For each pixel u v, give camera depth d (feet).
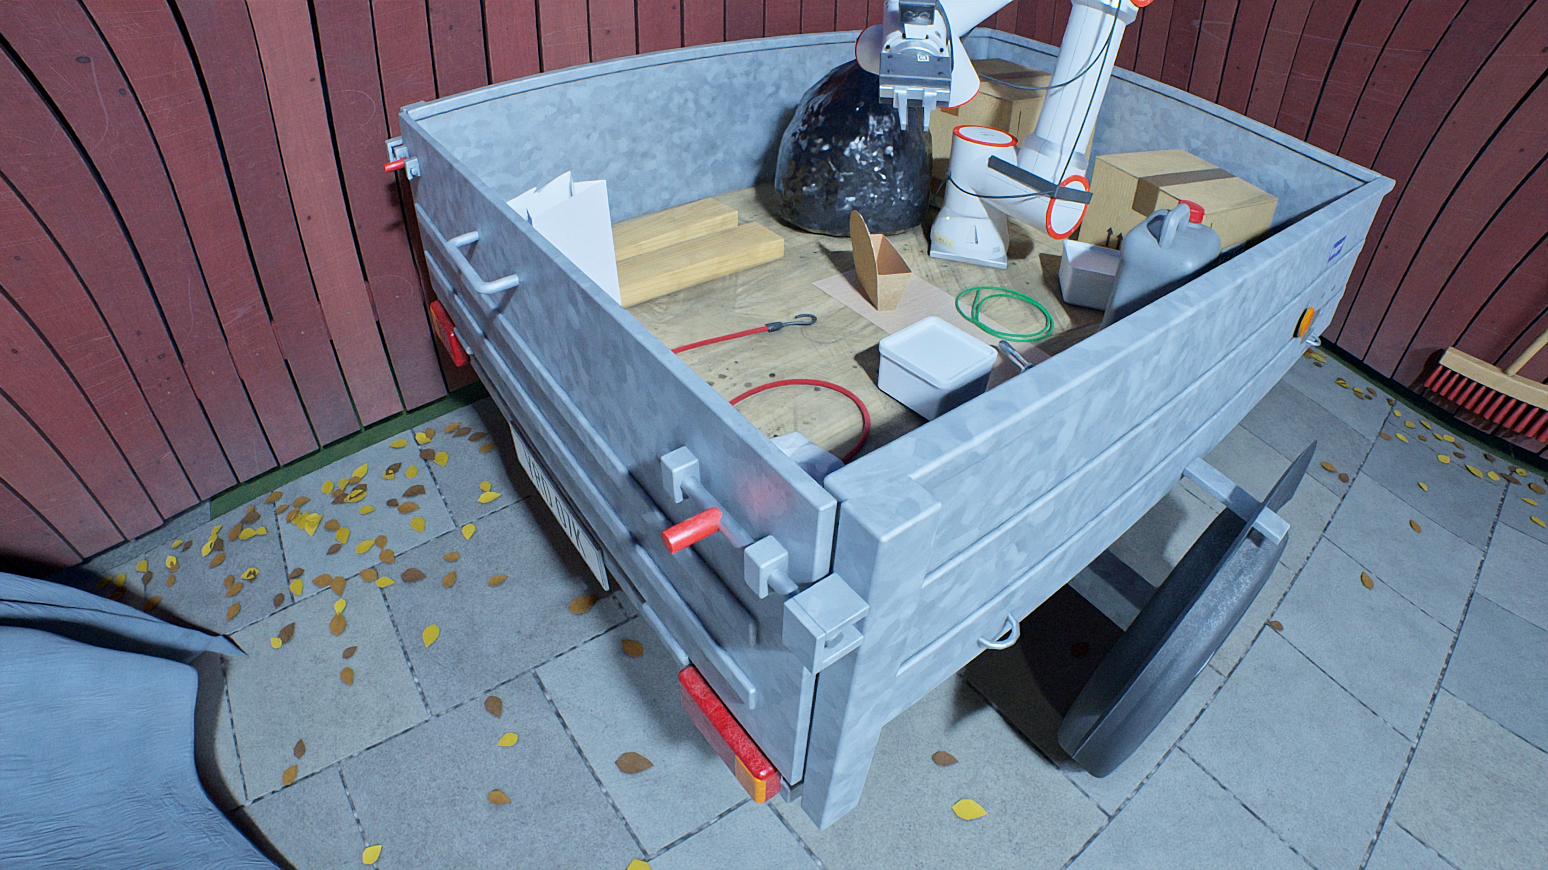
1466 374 5.314
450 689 3.830
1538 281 4.853
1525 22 4.441
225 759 3.268
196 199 3.540
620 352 1.719
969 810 3.357
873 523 1.182
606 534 2.522
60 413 3.546
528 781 3.445
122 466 3.991
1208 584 2.242
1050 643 4.129
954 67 2.893
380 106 4.059
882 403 3.156
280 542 4.591
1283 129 6.228
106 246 3.293
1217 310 2.026
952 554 1.651
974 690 3.913
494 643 4.090
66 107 2.868
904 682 1.892
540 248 1.961
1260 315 2.469
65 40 2.751
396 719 3.645
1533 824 2.993
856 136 3.981
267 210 3.922
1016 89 4.445
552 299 2.030
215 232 3.743
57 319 3.299
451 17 3.993
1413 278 5.633
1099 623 4.225
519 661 4.006
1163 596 2.669
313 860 2.924
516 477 5.161
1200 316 1.833
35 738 2.085
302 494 4.963
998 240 4.125
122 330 3.591
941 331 3.206
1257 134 4.000
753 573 1.380
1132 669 2.673
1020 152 3.624
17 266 3.065
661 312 3.706
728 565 1.658
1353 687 3.677
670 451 1.629
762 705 1.853
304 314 4.499
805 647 1.264
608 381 1.873
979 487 1.539
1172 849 3.070
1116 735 2.732
